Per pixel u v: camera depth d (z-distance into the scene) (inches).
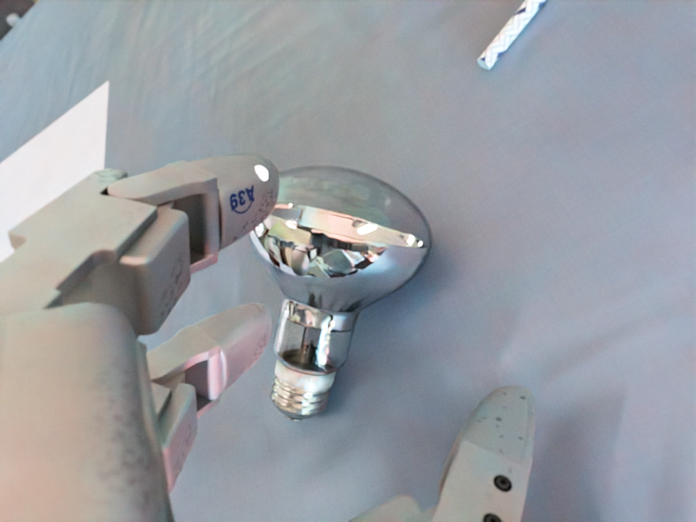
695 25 8.08
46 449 2.39
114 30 18.85
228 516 9.65
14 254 3.65
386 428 8.60
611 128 8.25
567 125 8.65
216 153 13.37
